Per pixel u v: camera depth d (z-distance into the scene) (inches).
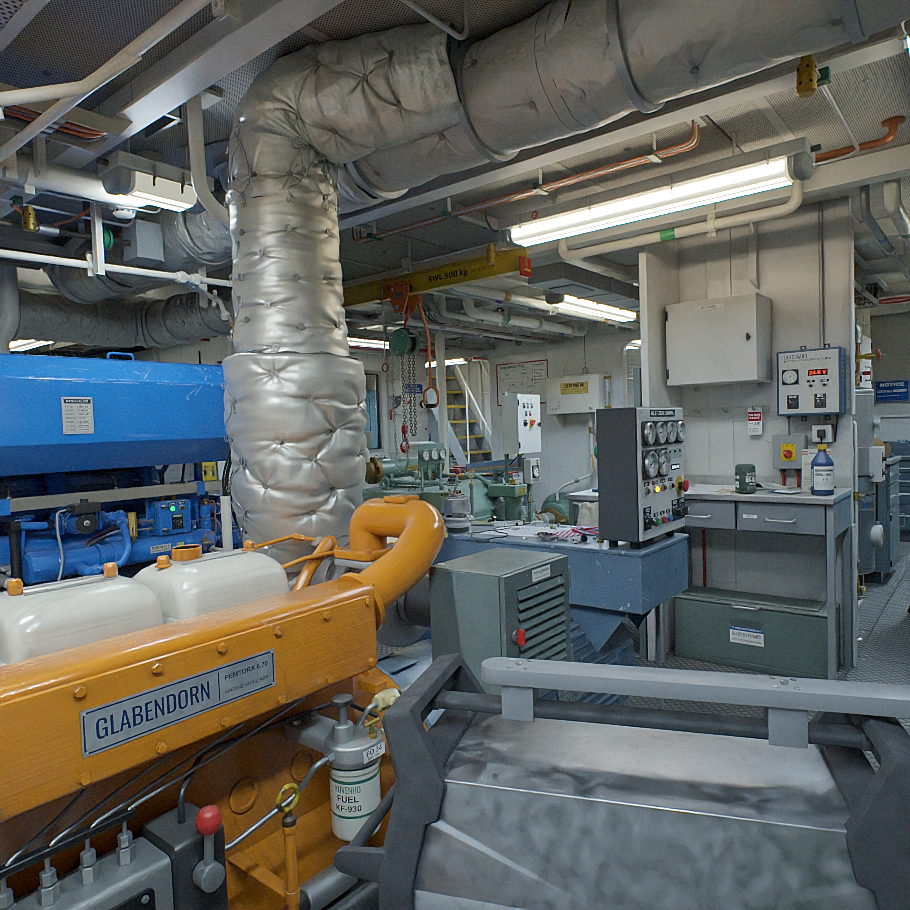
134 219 124.59
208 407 111.47
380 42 67.85
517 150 73.50
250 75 76.04
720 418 142.78
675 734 38.54
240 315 73.00
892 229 140.32
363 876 34.88
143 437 103.02
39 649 39.79
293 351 70.17
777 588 137.60
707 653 134.91
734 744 37.12
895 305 249.38
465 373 400.39
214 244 112.41
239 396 70.60
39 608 40.80
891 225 140.39
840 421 128.75
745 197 117.35
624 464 78.16
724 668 131.33
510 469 212.15
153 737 37.48
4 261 129.03
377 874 34.64
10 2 55.22
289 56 70.04
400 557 55.51
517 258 139.69
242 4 62.65
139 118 76.62
